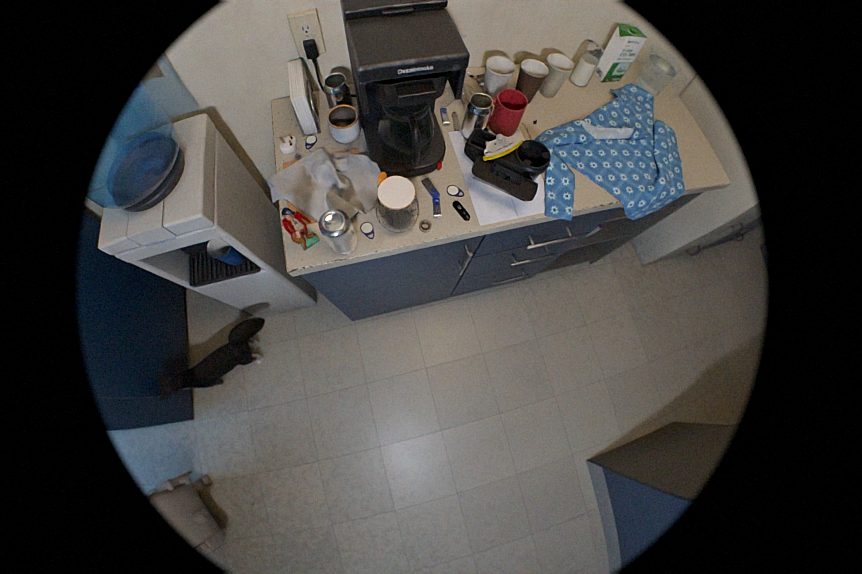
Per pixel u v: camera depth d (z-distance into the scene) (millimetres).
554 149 814
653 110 902
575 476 1395
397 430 1429
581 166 806
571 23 801
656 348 1590
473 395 1488
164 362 1237
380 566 1250
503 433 1443
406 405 1462
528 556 1282
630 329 1614
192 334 1504
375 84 515
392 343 1541
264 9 591
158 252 716
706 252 1780
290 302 1400
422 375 1504
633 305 1654
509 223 752
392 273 925
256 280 1060
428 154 750
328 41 722
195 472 1316
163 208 643
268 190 1231
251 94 802
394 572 1244
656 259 1615
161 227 630
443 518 1325
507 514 1338
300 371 1483
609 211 870
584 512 1345
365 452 1394
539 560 1276
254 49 681
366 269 836
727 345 1610
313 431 1409
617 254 1738
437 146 758
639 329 1616
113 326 985
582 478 1392
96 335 883
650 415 1487
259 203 1025
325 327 1549
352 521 1304
